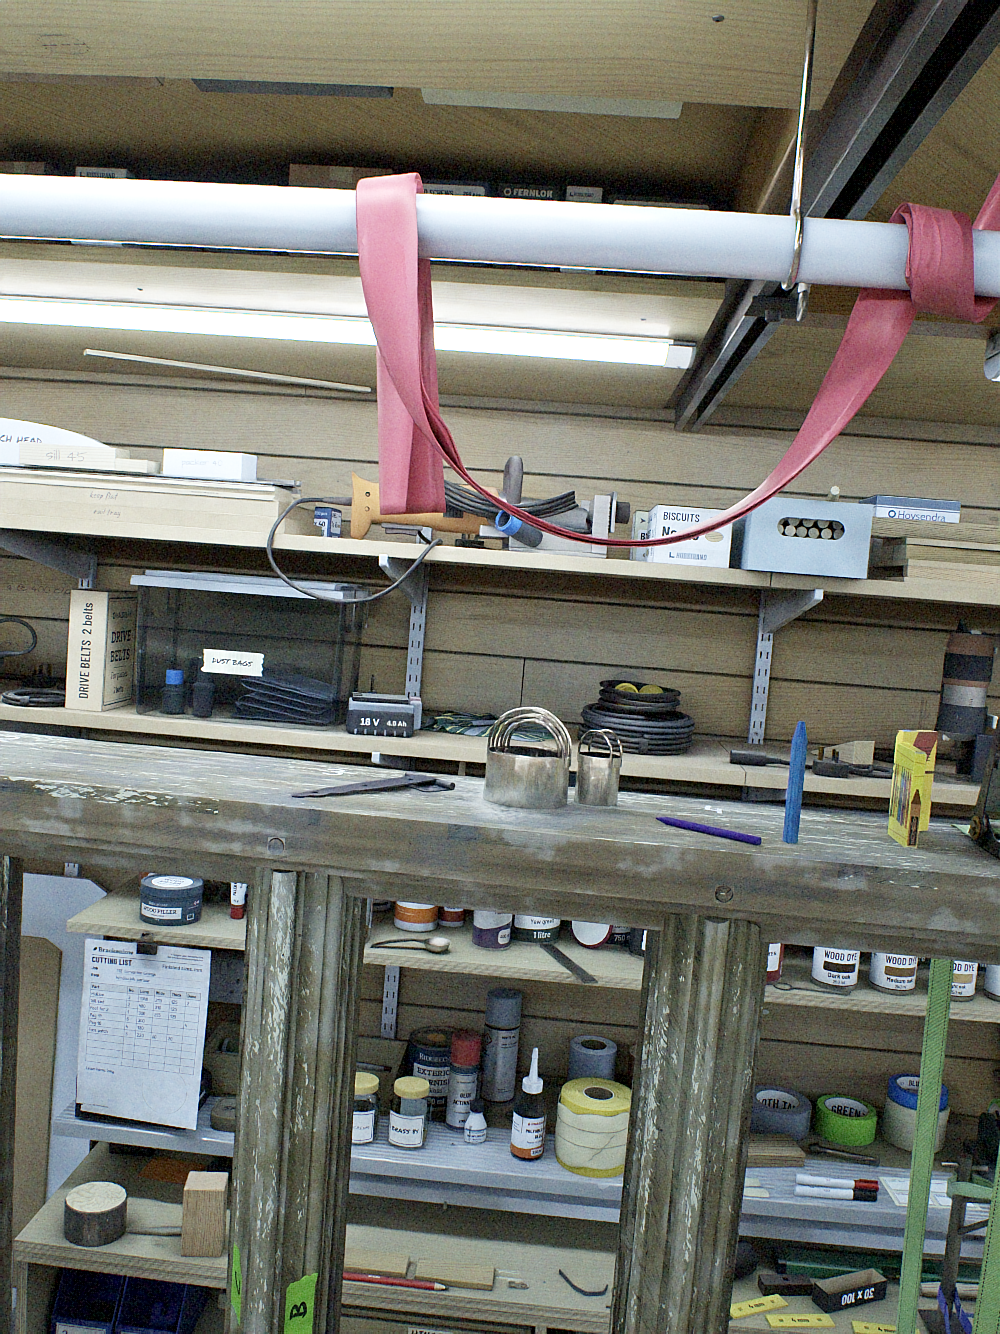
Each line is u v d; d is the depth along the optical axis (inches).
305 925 46.15
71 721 71.81
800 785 43.52
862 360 23.88
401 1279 68.43
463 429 83.79
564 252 22.82
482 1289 68.45
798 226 22.17
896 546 70.27
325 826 43.16
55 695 77.33
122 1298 73.76
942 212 22.02
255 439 84.87
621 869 41.93
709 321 51.67
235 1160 48.79
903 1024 84.59
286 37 26.77
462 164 47.96
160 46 27.69
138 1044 73.84
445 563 78.23
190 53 27.98
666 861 41.72
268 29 26.42
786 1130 79.35
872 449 81.93
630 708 73.70
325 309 55.31
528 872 42.35
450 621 84.81
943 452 81.61
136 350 72.55
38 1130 86.40
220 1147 73.50
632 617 83.90
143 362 75.20
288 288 51.62
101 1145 81.72
